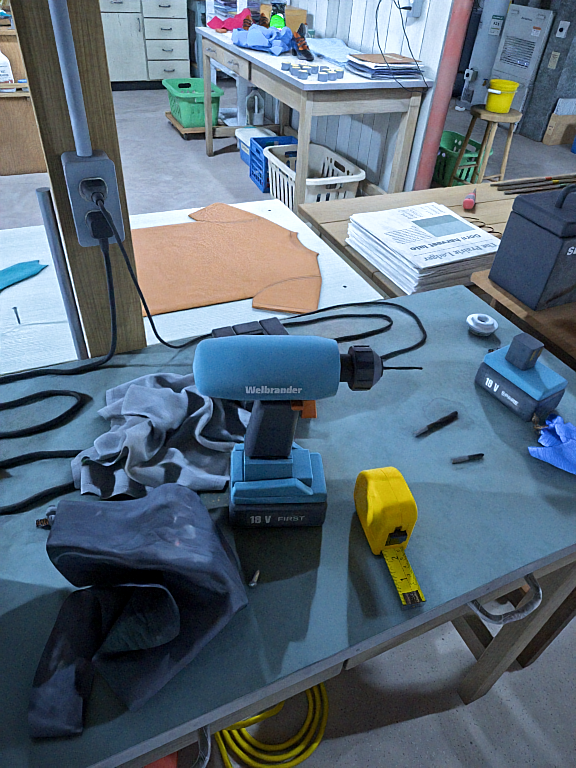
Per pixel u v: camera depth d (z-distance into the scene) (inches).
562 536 24.78
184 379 30.01
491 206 64.90
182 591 20.52
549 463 28.30
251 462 21.88
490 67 224.73
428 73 109.04
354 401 31.10
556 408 31.79
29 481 25.22
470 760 46.46
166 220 53.93
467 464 27.87
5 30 123.87
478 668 46.29
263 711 48.40
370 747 46.75
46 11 21.65
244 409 28.13
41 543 22.77
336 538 23.92
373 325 37.38
